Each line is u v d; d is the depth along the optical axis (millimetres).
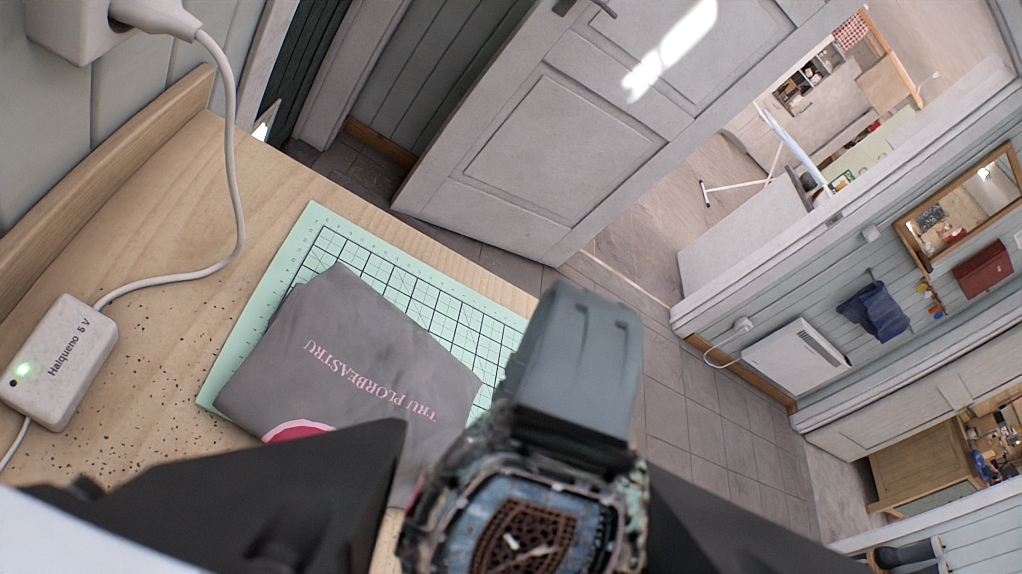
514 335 504
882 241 1927
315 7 1020
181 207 348
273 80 1071
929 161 1588
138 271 300
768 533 76
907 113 4505
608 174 1737
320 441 81
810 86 5763
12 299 221
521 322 520
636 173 1739
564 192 1790
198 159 379
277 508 56
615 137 1598
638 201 3130
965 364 2182
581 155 1650
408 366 362
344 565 56
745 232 2607
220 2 336
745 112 5632
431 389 361
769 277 2158
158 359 282
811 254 2026
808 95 5708
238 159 407
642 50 1328
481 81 1363
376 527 83
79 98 225
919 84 4272
